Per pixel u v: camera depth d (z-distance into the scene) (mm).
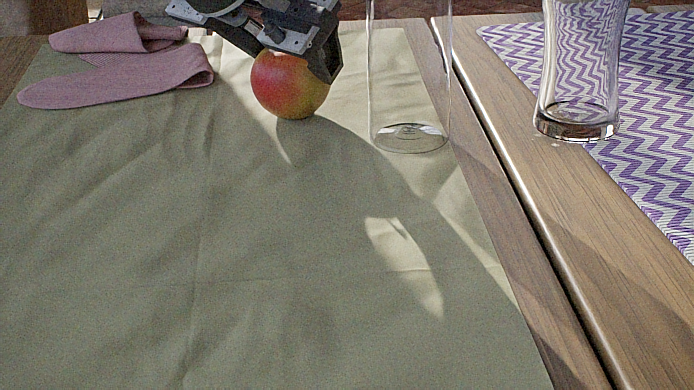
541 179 666
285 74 729
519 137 728
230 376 481
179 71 840
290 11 663
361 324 518
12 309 538
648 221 610
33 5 1255
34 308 538
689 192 637
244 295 545
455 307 530
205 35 967
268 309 532
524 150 708
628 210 624
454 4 3748
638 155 688
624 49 887
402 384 471
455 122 756
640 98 782
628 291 541
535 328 512
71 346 506
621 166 673
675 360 485
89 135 746
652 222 609
